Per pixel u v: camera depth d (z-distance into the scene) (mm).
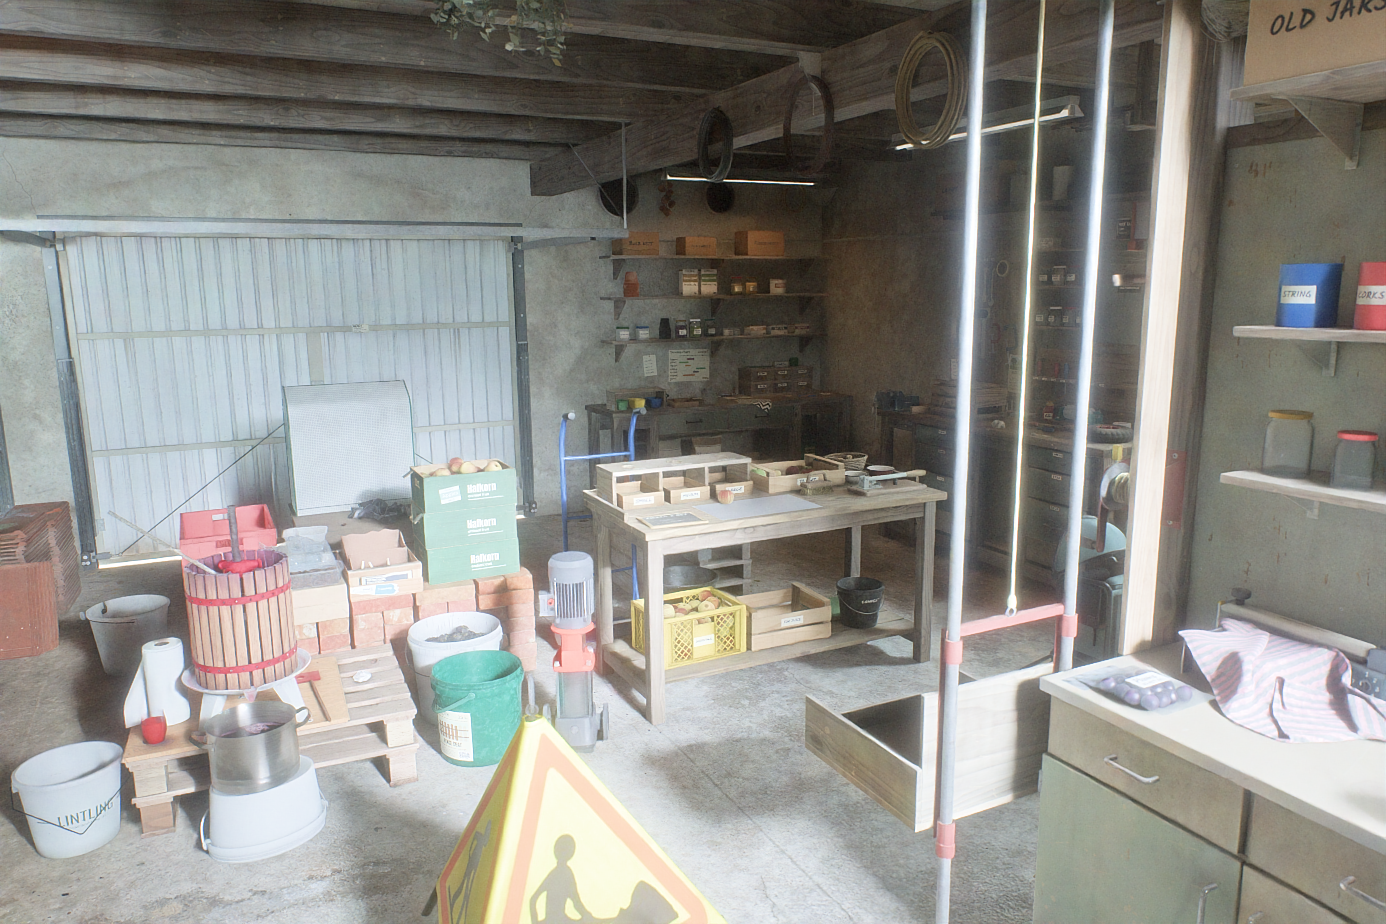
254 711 3128
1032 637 4714
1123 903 1993
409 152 6209
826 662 4433
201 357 6162
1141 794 1929
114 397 5982
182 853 2993
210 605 3047
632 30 3248
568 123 5765
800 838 3037
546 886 2102
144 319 5987
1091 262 2053
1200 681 2099
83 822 2971
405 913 2696
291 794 3001
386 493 5120
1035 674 2229
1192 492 2423
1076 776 2076
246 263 6191
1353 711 1880
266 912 2706
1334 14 1760
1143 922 1952
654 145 4959
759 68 4368
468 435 7015
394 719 3343
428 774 3459
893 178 7118
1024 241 5997
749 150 6328
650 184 7262
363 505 4908
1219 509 2374
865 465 4768
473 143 6378
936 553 6174
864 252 7511
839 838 3035
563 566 3497
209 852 2986
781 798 3273
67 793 2923
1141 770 1923
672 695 4097
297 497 4914
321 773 3474
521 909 2049
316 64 4337
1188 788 1830
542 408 7163
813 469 4659
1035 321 5930
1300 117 2113
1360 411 2060
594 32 3987
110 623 4265
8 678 4352
